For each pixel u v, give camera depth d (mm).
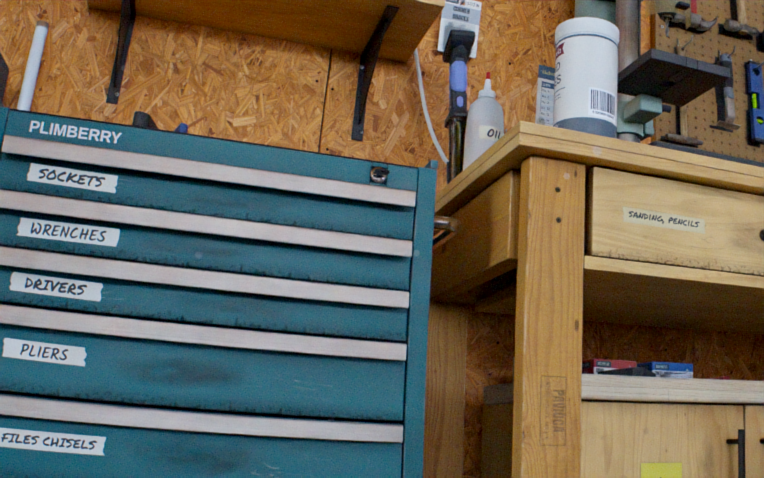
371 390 1153
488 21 1898
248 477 1045
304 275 1138
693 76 1558
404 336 1192
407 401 1176
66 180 996
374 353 1140
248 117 1590
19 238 952
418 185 1249
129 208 1012
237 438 1049
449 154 1648
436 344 1639
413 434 1170
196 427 1003
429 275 1229
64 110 1409
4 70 1277
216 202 1095
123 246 1021
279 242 1129
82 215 979
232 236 1098
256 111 1600
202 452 1022
